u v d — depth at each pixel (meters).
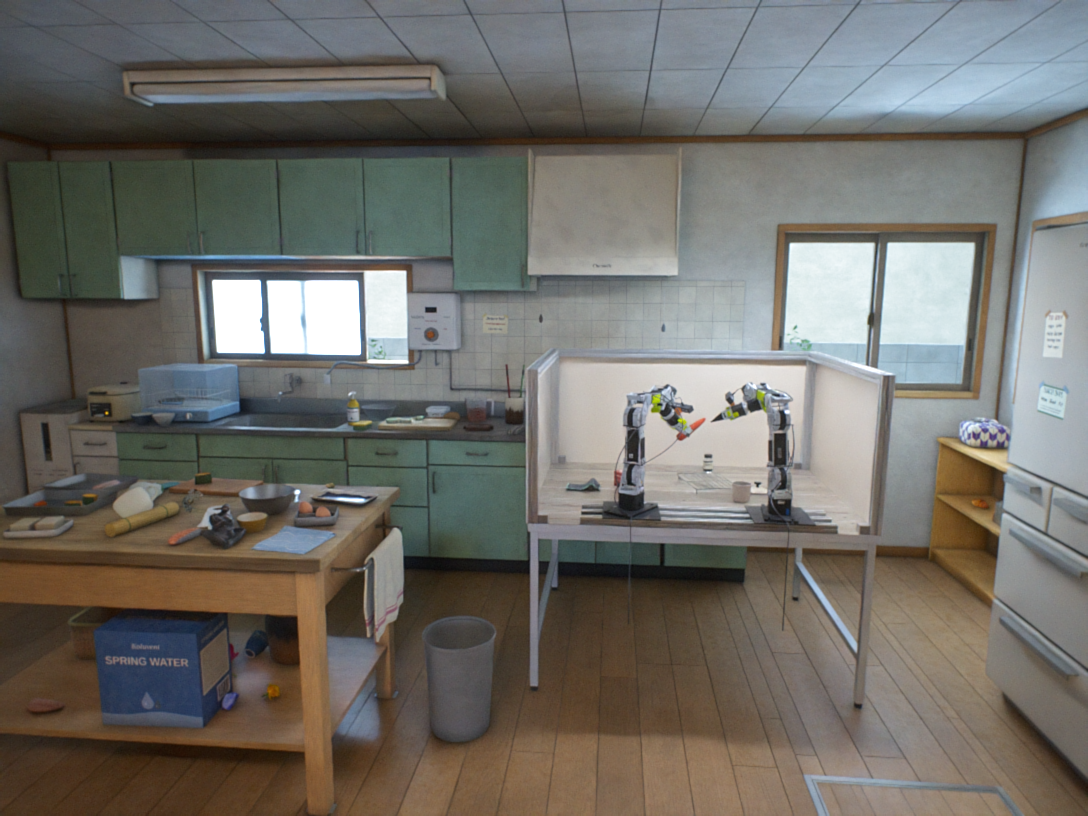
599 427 3.822
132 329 4.694
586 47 2.691
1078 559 2.365
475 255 4.063
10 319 4.293
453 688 2.561
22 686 2.539
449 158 3.992
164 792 2.344
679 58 2.811
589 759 2.523
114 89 3.295
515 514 4.079
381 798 2.322
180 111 3.694
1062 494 2.454
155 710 2.301
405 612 3.669
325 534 2.241
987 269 4.172
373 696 2.906
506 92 3.305
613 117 3.764
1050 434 2.528
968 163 4.099
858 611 3.713
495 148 4.313
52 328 4.616
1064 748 2.416
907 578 4.149
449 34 2.564
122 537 2.240
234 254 4.184
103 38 2.627
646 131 4.085
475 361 4.522
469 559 4.203
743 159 4.201
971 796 2.349
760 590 3.967
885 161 4.136
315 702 2.182
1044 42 2.607
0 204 4.207
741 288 4.311
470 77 3.077
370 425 4.155
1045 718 2.524
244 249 4.174
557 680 3.035
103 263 4.260
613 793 2.352
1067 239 2.455
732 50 2.714
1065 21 2.406
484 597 3.855
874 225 4.187
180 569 2.161
